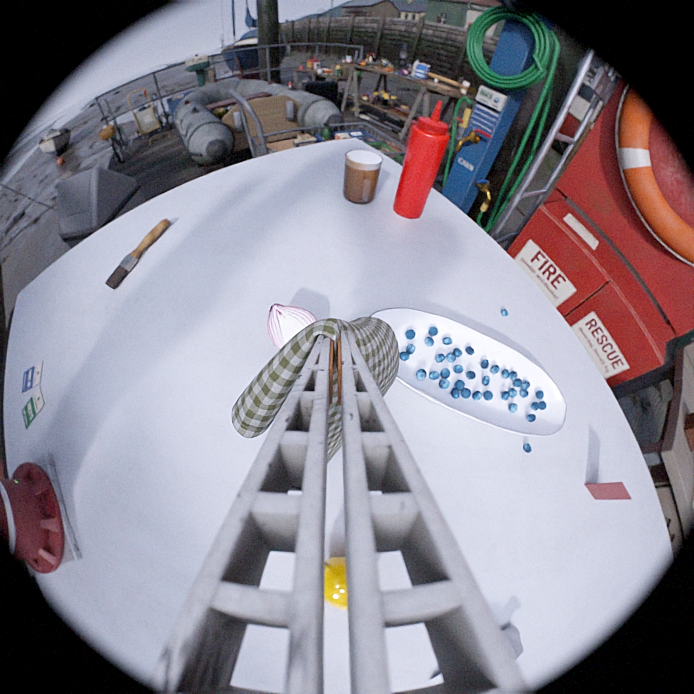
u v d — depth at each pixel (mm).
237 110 1297
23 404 274
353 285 434
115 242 457
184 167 1999
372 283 439
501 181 1097
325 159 629
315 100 1440
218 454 306
